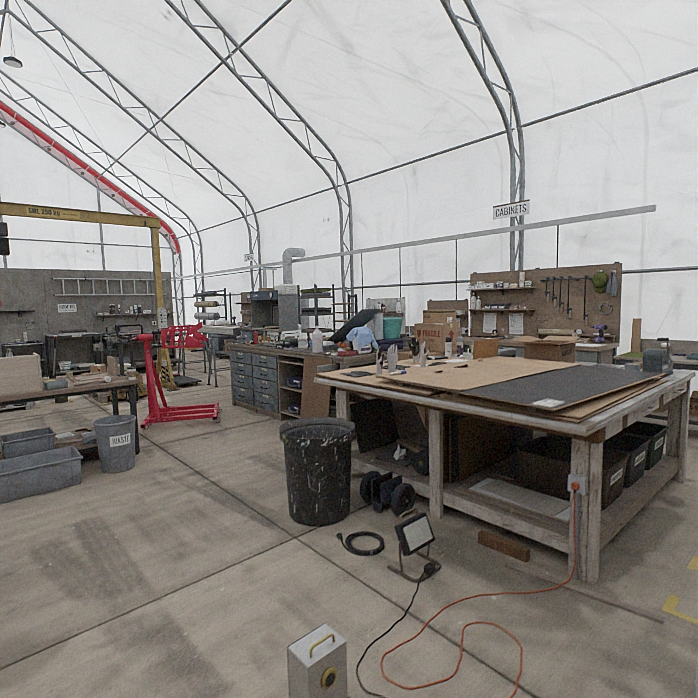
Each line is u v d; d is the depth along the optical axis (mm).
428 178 7767
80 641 1990
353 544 2727
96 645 1964
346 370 3747
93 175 14328
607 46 5222
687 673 1743
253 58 7582
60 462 3642
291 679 1551
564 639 1931
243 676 1781
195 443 4791
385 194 8563
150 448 4661
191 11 7231
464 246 7357
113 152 12765
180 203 14022
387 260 8673
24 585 2404
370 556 2594
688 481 3514
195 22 7398
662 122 5215
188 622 2092
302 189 10241
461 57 6088
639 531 2793
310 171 9694
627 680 1719
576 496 2290
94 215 7223
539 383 2754
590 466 2252
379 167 8447
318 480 2898
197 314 13827
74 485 3740
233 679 1768
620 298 5359
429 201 7811
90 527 3019
